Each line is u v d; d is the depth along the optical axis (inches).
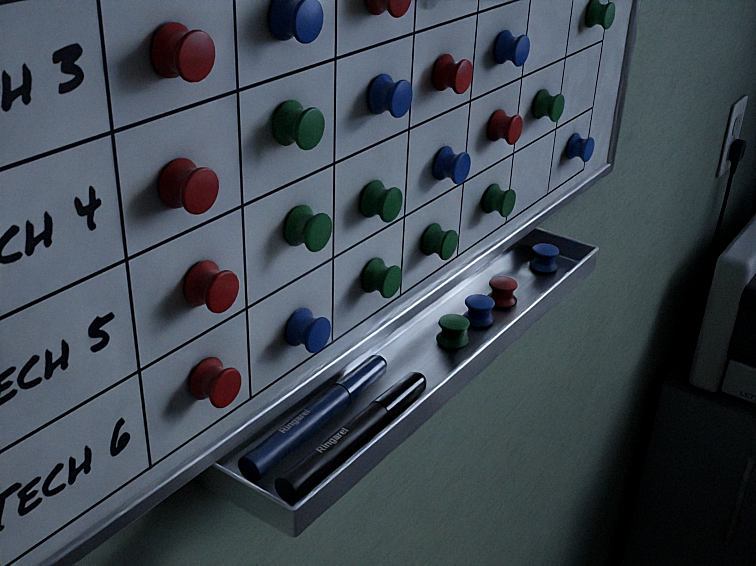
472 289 28.94
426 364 25.16
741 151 53.23
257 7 16.97
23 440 15.56
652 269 48.31
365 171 21.73
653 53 37.68
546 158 30.54
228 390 18.76
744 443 53.95
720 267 50.92
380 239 23.28
